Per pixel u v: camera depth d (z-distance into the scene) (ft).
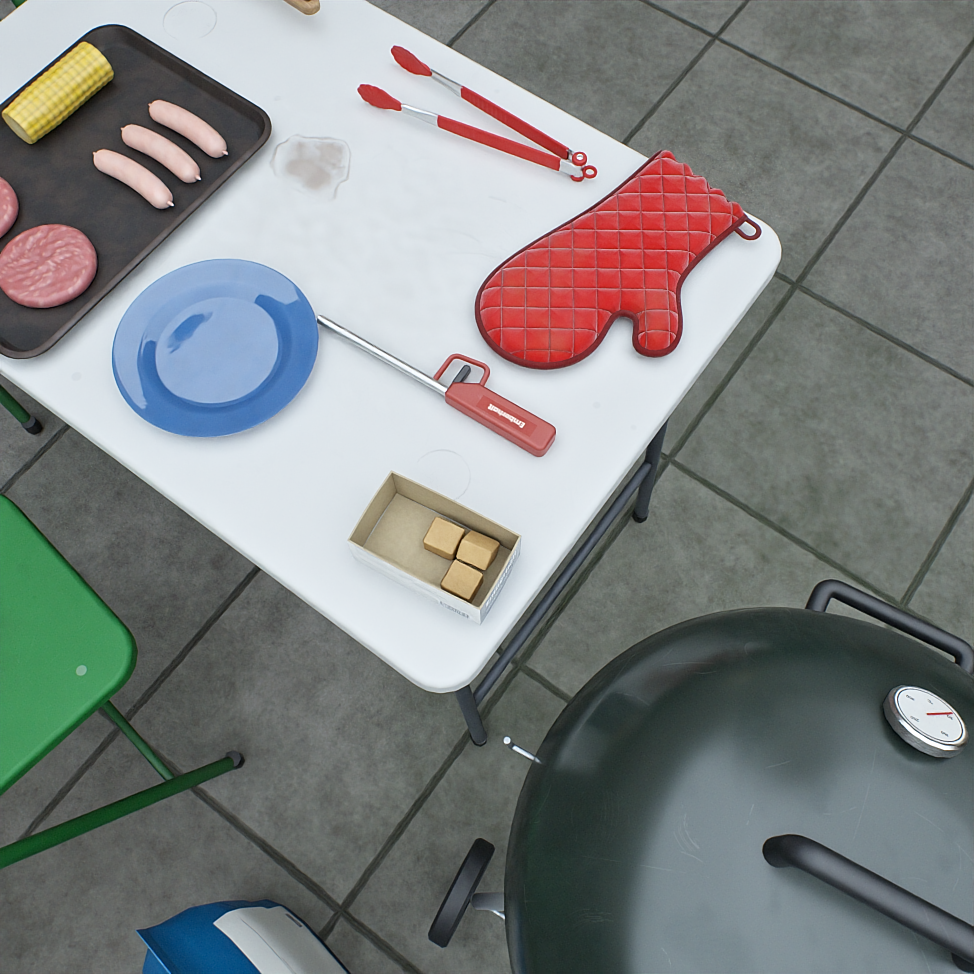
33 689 3.611
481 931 4.630
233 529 2.909
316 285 3.243
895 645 2.583
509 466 2.984
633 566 5.329
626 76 6.697
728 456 5.583
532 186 3.399
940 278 6.045
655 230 3.214
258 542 2.892
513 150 3.401
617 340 3.156
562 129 3.496
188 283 3.181
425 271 3.263
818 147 6.449
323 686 5.083
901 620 2.977
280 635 5.189
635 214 3.239
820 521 5.427
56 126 3.497
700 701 2.410
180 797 4.872
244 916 3.813
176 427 2.971
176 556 5.364
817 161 6.404
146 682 5.096
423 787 4.884
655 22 6.889
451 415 3.053
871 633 2.619
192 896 4.696
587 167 3.360
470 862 4.323
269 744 4.970
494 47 6.806
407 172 3.425
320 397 3.080
